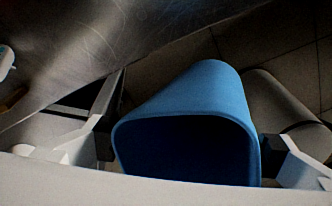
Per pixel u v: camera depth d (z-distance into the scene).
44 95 0.310
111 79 0.669
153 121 0.127
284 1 0.993
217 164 0.126
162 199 0.050
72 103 0.930
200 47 1.131
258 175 0.076
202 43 1.119
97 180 0.054
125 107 1.327
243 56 1.162
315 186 0.069
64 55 0.277
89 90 0.897
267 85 1.004
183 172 0.128
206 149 0.141
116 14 0.251
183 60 1.170
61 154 0.072
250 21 1.054
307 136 0.709
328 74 1.228
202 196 0.052
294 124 0.737
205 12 0.253
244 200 0.051
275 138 0.095
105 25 0.258
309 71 1.216
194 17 0.256
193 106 0.075
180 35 0.269
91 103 0.933
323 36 1.093
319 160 0.786
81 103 0.932
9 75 0.289
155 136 0.128
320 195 0.053
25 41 0.263
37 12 0.243
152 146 0.124
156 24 0.260
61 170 0.056
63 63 0.283
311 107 1.368
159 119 0.134
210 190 0.054
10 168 0.053
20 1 0.234
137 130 0.110
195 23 0.261
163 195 0.051
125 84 1.240
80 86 0.304
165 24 0.261
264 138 0.097
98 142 0.093
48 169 0.055
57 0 0.237
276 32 1.085
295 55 1.158
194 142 0.149
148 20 0.257
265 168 0.092
